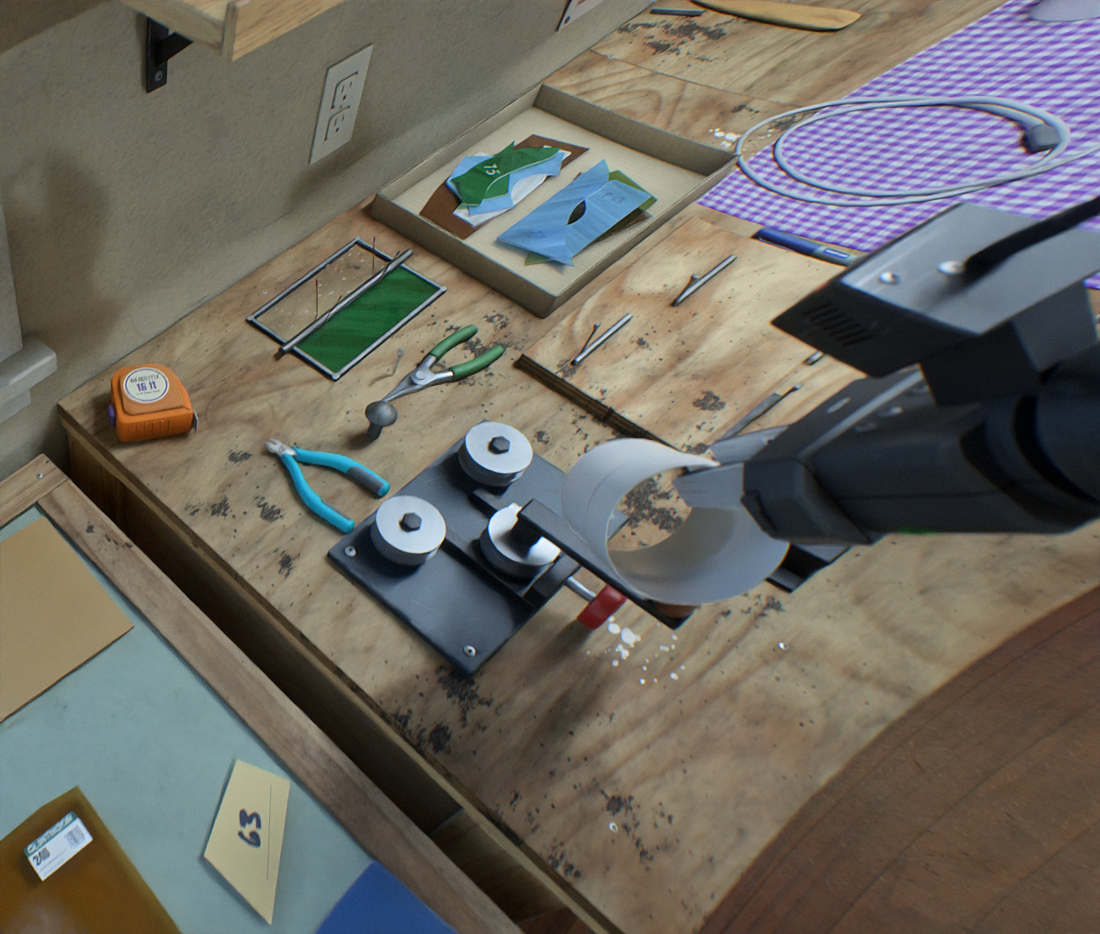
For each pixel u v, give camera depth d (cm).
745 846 66.0
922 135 109.1
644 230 100.6
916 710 159.1
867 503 46.5
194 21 47.7
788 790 68.2
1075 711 160.2
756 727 70.7
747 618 75.8
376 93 97.7
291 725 74.1
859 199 104.3
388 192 107.9
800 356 89.7
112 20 66.1
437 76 104.3
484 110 118.7
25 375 80.7
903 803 151.1
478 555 77.8
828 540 47.5
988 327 41.7
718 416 85.9
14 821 71.4
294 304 100.6
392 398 91.3
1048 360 43.3
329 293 100.7
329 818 70.3
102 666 78.8
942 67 115.2
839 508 47.1
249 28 46.4
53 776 73.4
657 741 70.1
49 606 81.3
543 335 95.8
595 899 64.0
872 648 74.3
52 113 68.1
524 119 118.2
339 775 71.5
